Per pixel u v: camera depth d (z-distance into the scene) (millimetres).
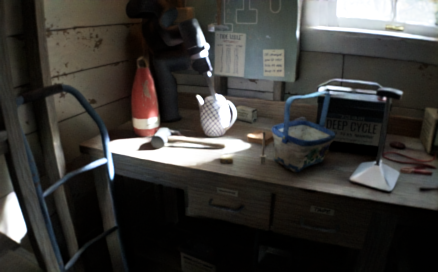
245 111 1438
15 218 1097
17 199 666
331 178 947
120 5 1465
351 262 1500
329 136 970
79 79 1317
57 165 1168
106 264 1646
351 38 1328
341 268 1464
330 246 1727
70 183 1354
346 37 1335
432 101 1269
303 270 1466
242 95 1643
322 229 894
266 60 1426
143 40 1664
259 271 1474
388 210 814
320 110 1107
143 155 1121
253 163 1055
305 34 1405
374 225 876
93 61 1377
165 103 1443
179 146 1197
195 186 1075
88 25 1306
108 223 1362
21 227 1125
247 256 1578
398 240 1286
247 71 1482
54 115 1119
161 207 2030
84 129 1389
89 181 1465
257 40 1412
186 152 1144
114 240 1388
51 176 1211
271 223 1029
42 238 710
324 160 1069
